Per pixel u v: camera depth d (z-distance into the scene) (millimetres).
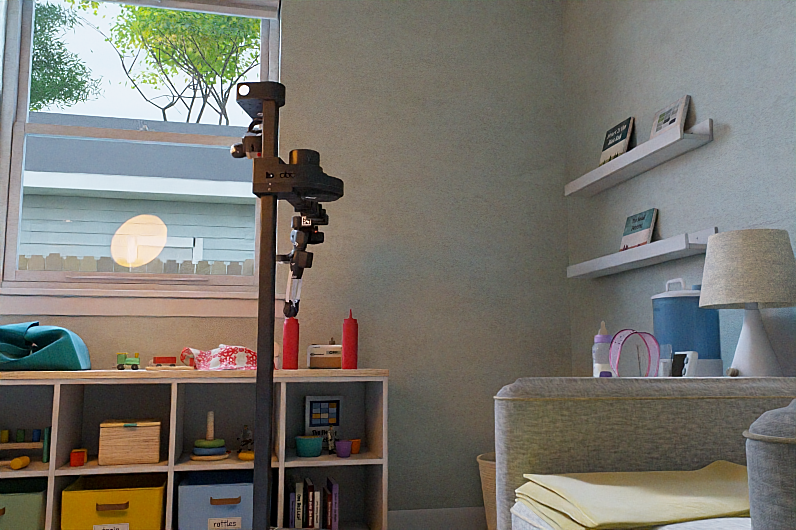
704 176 2141
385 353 2791
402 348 2808
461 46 3019
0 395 2461
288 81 2839
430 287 2862
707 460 1321
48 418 2484
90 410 2515
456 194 2934
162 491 2235
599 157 2772
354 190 2843
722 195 2059
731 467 1211
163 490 2265
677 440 1313
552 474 1212
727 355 2020
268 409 1881
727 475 1185
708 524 901
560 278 2989
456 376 2841
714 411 1337
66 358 2264
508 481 1262
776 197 1853
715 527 886
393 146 2900
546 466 1254
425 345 2829
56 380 2179
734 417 1344
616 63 2667
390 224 2858
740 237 1667
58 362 2250
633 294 2506
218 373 2276
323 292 2767
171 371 2247
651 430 1305
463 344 2863
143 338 2606
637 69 2523
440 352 2839
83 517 2165
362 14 2940
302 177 1936
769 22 1898
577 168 2952
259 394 1887
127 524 2190
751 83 1957
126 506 2185
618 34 2659
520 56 3073
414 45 2973
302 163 1943
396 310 2821
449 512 2760
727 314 2024
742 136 1985
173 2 2815
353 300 2789
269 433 1879
